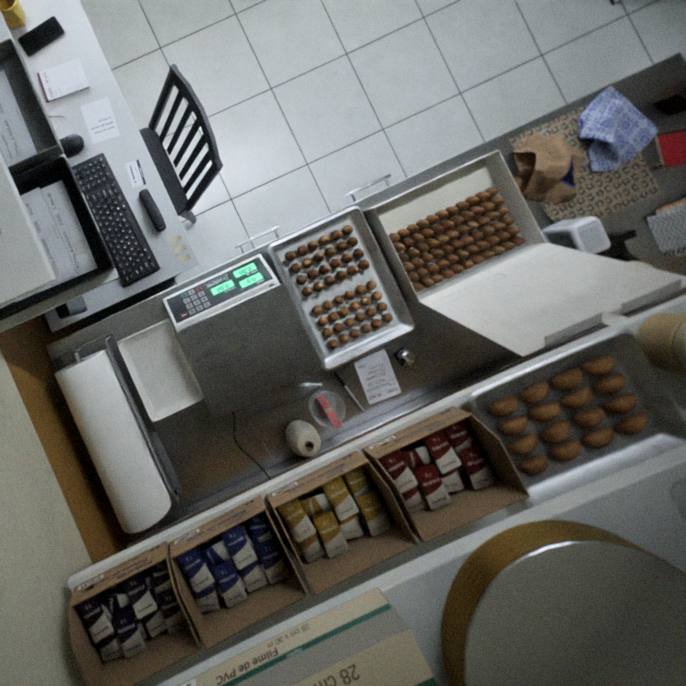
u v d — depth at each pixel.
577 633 0.394
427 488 0.724
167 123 1.591
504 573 0.396
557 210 1.270
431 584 0.429
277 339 1.141
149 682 0.750
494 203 1.246
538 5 2.208
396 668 0.373
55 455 1.026
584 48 2.196
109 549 1.098
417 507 0.735
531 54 2.196
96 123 1.410
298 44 2.203
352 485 0.734
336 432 1.241
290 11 2.211
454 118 2.181
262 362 1.138
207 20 2.210
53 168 0.896
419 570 0.432
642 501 0.432
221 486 1.234
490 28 2.203
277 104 2.187
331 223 1.264
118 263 1.362
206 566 0.730
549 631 0.394
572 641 0.394
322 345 1.250
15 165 0.865
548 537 0.408
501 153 1.280
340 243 1.239
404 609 0.428
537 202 1.273
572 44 2.197
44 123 0.918
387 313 1.236
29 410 0.995
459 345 1.252
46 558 0.784
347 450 0.768
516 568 0.397
